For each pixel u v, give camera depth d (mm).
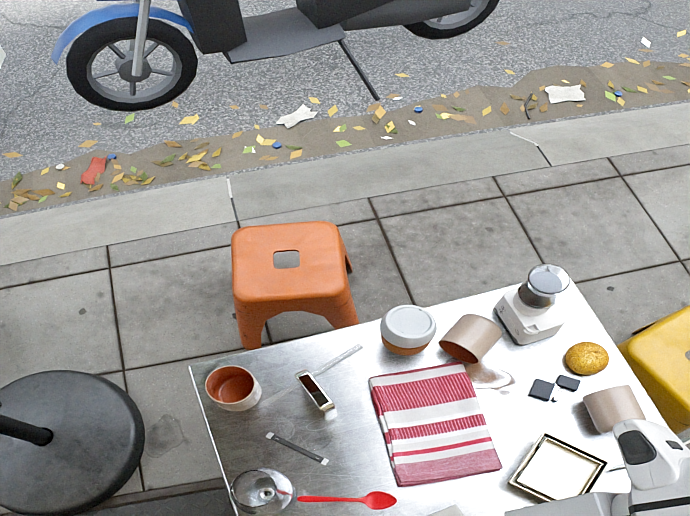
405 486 965
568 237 1859
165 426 1587
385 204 1953
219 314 1763
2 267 1879
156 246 1899
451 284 1788
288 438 1032
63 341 1733
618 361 1081
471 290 1775
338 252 1484
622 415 951
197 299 1792
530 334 1053
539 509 464
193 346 1711
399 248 1860
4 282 1848
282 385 1085
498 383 1070
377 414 1034
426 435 1015
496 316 1141
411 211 1935
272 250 1496
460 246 1856
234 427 1046
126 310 1780
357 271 1822
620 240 1846
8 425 1299
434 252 1848
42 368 1689
